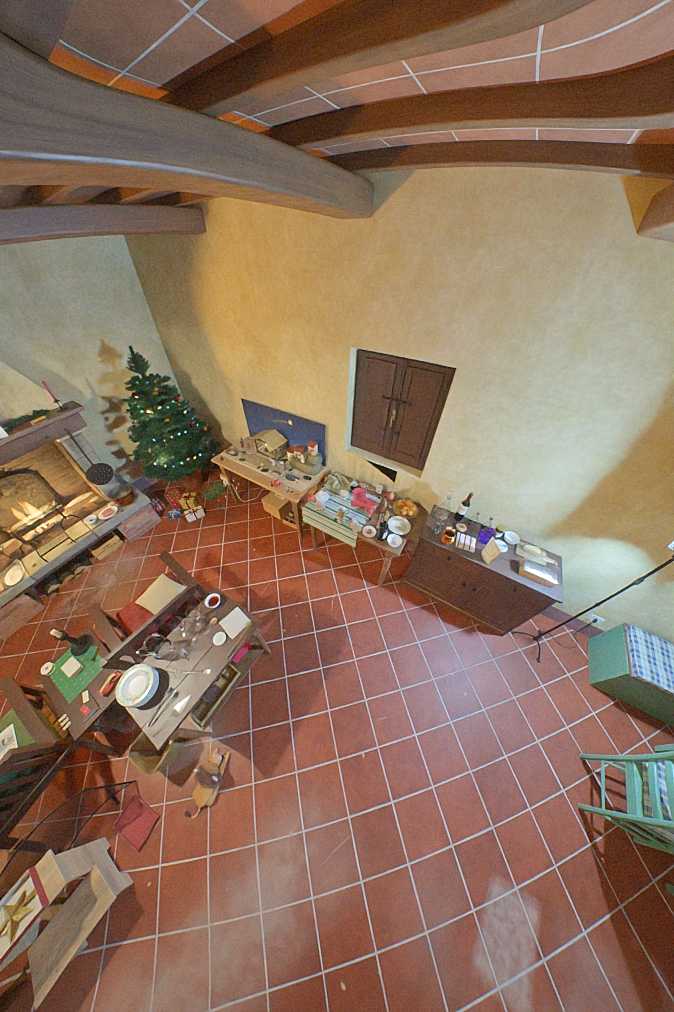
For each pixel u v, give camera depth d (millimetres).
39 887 918
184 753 1701
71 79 355
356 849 1395
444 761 1697
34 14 285
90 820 1406
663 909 1110
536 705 1917
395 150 943
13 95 321
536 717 1860
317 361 2097
